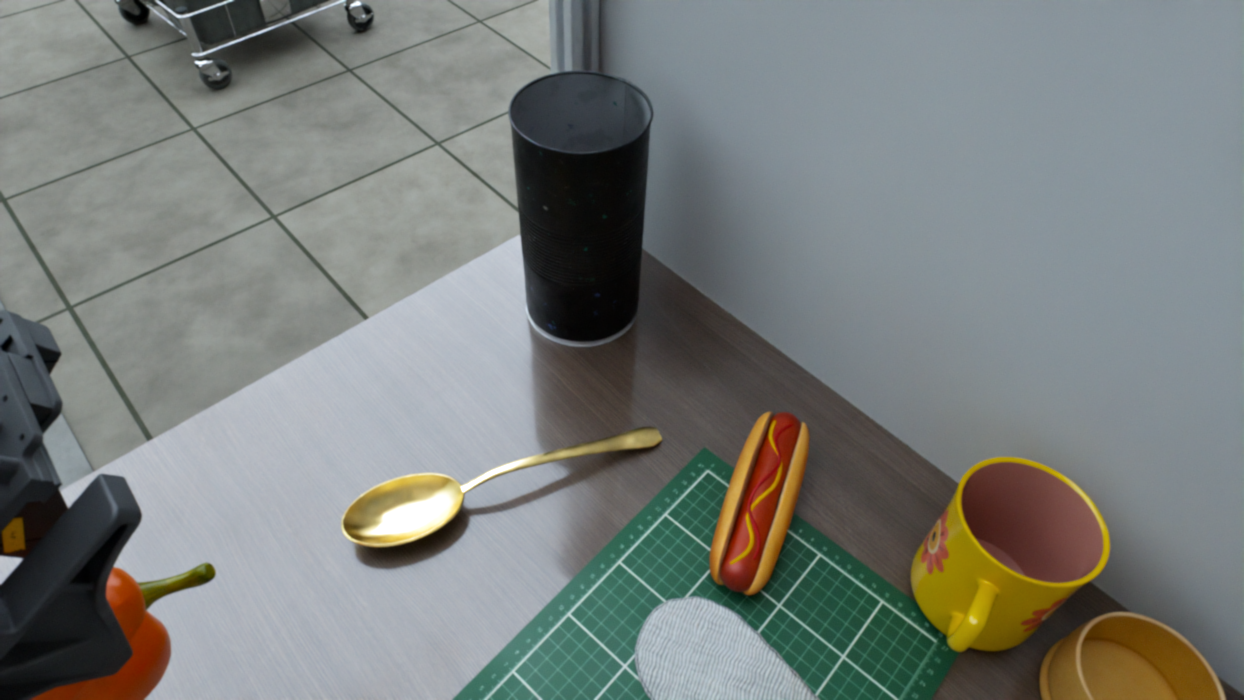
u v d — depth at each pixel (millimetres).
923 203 497
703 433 626
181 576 384
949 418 576
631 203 583
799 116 535
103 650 320
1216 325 404
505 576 544
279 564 545
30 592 260
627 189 568
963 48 427
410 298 709
